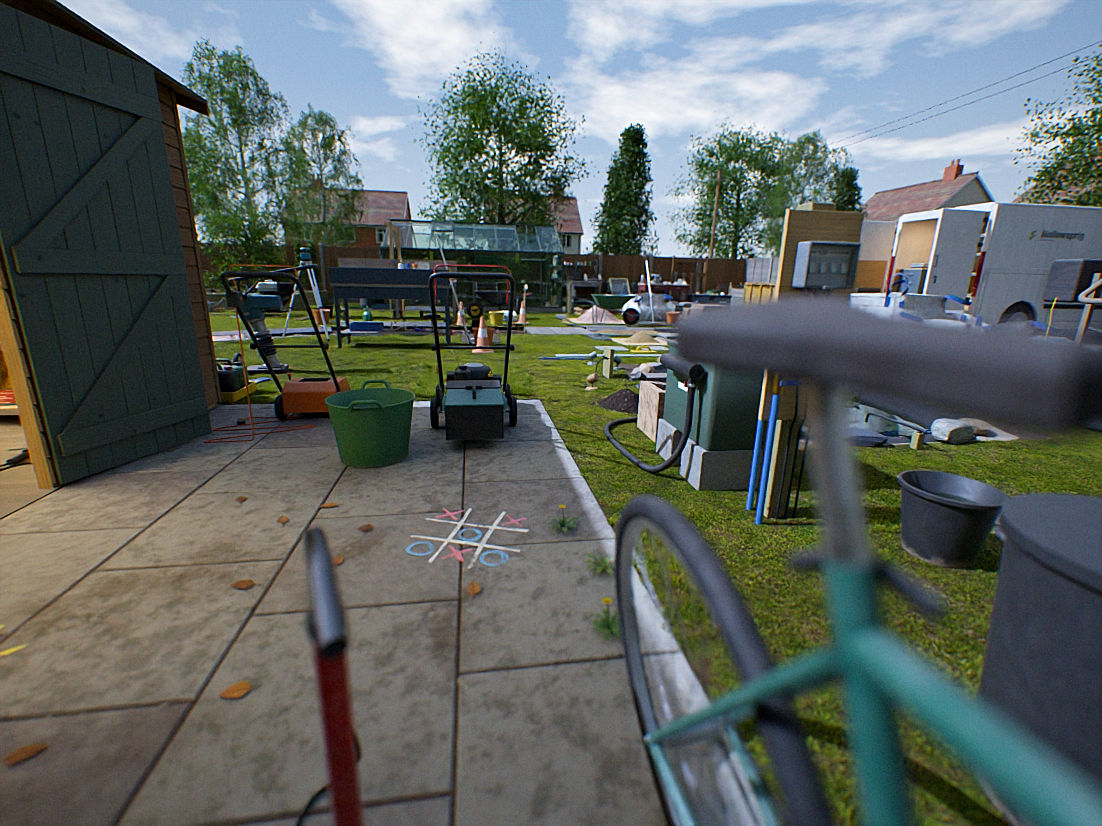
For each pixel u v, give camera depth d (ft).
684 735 2.293
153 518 6.488
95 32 7.651
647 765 3.334
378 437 8.150
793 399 6.369
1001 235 27.333
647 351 22.300
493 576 5.396
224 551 5.761
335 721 2.001
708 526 6.593
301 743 3.438
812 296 1.274
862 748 1.040
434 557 5.718
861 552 1.019
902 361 0.751
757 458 6.872
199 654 4.214
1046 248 27.929
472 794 3.123
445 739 3.490
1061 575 2.634
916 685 0.884
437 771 3.264
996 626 3.126
